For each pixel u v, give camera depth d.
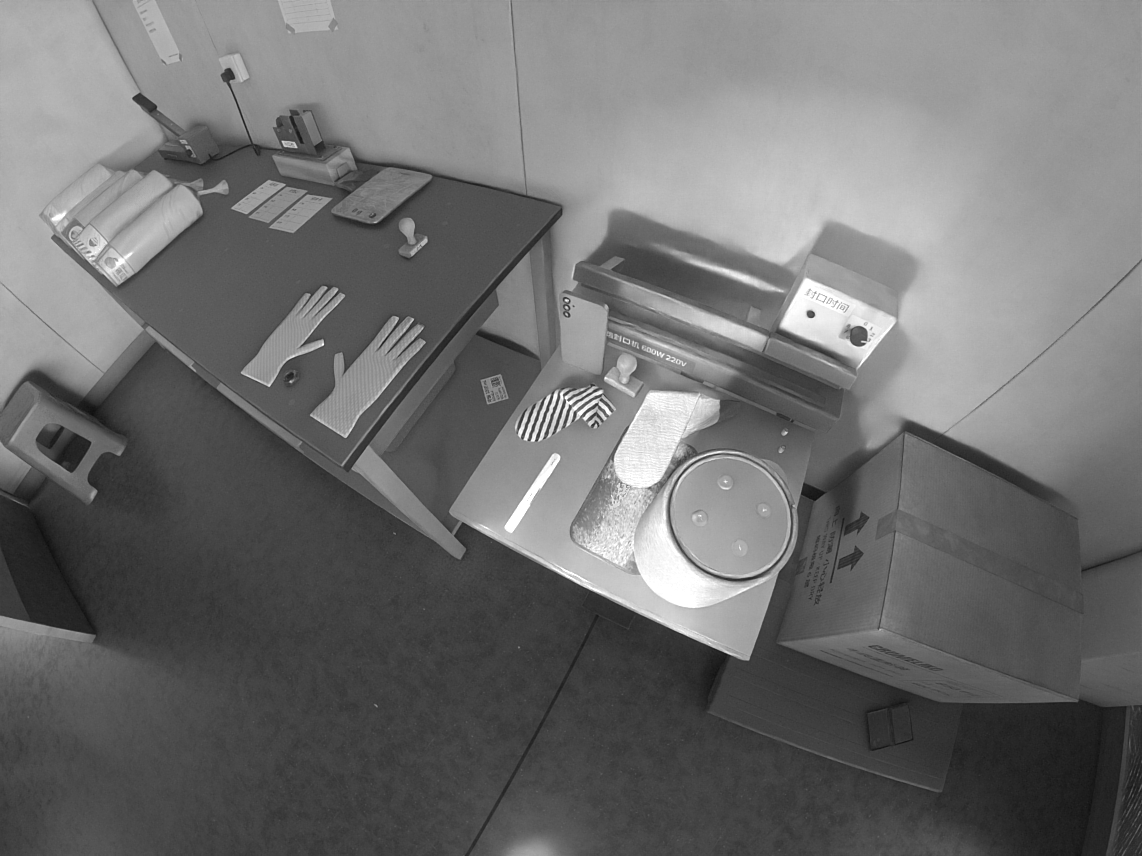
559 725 1.067
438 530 1.063
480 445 1.286
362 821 0.900
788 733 0.923
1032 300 0.541
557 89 0.703
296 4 0.703
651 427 0.695
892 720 0.899
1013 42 0.312
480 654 1.165
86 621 1.079
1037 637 0.593
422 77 0.784
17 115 0.794
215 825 0.827
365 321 0.743
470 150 0.908
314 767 0.966
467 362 1.441
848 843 0.841
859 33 0.417
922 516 0.741
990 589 0.655
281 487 1.416
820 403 0.655
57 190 1.075
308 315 0.750
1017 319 0.582
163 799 0.835
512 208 0.909
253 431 1.533
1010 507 0.739
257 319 0.756
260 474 1.440
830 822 0.882
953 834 0.797
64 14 0.751
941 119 0.443
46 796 0.725
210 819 0.834
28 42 0.693
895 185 0.556
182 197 0.890
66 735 0.864
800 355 0.608
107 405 1.603
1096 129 0.313
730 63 0.540
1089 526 0.773
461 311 0.750
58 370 1.347
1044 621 0.607
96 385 1.555
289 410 0.648
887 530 0.758
